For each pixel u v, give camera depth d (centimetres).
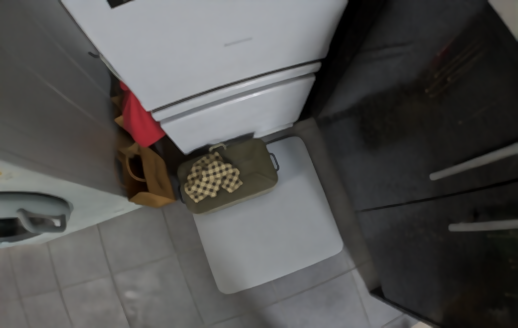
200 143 78.5
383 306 86.2
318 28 43.3
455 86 29.6
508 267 26.5
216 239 89.3
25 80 33.9
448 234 40.1
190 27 33.0
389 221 61.1
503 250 27.4
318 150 99.5
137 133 58.6
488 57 22.3
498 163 26.1
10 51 29.5
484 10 19.8
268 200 93.3
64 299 80.4
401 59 38.3
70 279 82.7
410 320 84.9
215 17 32.9
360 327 84.1
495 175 27.0
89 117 59.5
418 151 42.8
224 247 88.7
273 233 90.7
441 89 32.4
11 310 75.5
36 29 38.4
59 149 42.2
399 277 62.9
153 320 81.7
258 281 86.5
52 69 44.2
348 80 57.9
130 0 24.3
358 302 86.5
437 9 26.5
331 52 60.0
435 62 31.4
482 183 29.8
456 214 36.9
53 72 44.5
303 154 97.9
